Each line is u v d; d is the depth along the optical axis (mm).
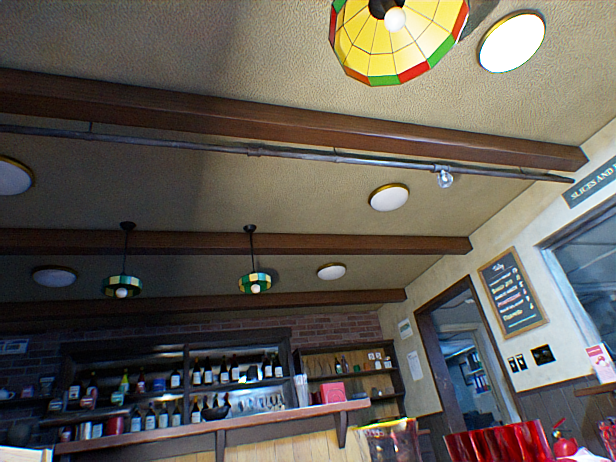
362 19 1136
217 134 1779
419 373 4177
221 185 2310
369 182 2534
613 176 2369
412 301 4331
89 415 2112
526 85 2011
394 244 3202
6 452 409
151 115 1626
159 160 2045
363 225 3024
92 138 1610
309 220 2825
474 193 2878
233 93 1754
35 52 1449
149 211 2415
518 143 2348
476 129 2249
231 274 3401
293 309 4492
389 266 3838
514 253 3019
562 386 2634
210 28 1479
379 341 4574
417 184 2648
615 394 2312
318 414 2050
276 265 3392
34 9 1323
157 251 2598
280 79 1731
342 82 1801
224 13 1439
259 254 2878
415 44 1189
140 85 1642
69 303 3304
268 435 2036
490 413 7211
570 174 2630
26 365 3599
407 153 2129
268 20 1489
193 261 3078
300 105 1879
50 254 2416
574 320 2623
